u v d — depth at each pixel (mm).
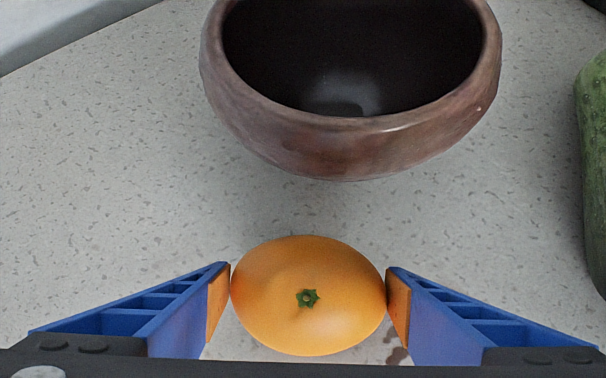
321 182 206
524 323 97
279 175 208
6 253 197
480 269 191
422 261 193
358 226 198
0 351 59
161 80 227
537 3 241
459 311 112
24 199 206
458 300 122
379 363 179
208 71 134
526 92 221
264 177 208
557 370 59
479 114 138
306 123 123
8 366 54
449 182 205
